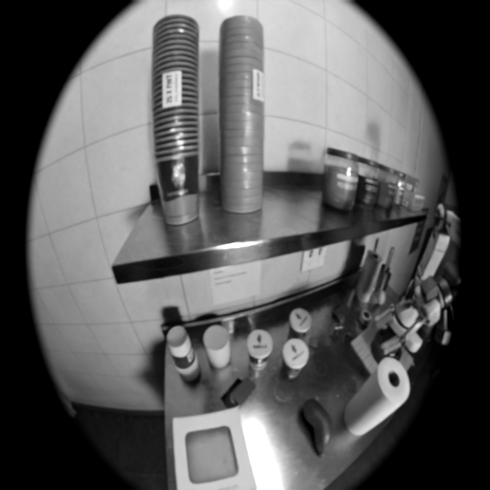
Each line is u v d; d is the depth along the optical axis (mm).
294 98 463
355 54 418
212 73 375
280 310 774
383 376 283
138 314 600
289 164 553
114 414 881
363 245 871
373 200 409
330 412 415
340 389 472
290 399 482
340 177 348
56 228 353
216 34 324
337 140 563
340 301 833
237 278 669
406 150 715
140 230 293
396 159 710
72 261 420
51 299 420
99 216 416
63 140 275
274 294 765
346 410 391
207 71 369
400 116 597
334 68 437
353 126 554
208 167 485
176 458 260
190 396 487
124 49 257
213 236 269
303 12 327
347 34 376
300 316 648
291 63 409
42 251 345
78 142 303
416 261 1655
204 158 472
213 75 378
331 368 549
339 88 474
